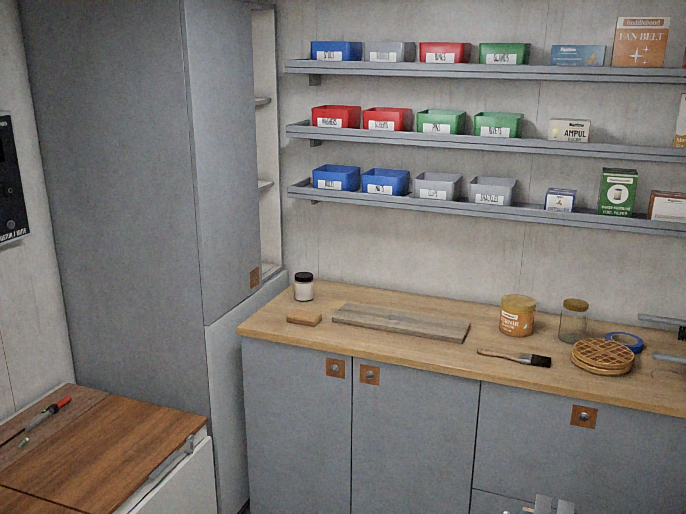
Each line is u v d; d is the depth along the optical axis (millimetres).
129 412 2170
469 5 2074
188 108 1869
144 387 2298
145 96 1908
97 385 2385
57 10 1926
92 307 2266
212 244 2060
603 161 2075
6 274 2065
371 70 2066
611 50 1967
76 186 2117
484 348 2000
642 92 1972
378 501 2195
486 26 2075
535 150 1959
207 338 2120
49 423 2105
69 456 1940
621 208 1964
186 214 1990
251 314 2375
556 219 2002
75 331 2336
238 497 2467
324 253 2560
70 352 2378
